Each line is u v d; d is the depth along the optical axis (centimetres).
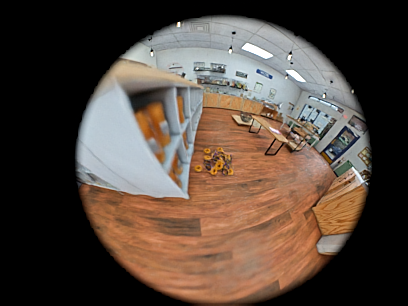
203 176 96.9
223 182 95.6
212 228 59.3
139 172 25.4
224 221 65.4
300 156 177.6
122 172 22.8
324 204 55.7
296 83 237.9
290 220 65.9
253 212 74.1
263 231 59.3
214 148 134.9
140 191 44.7
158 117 30.0
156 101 31.0
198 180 92.1
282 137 119.4
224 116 264.1
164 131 37.5
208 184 90.9
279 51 82.3
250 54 152.3
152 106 24.0
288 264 28.4
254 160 130.0
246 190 92.1
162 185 38.0
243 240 53.1
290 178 114.3
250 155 137.0
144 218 47.7
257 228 61.8
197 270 28.7
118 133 10.7
